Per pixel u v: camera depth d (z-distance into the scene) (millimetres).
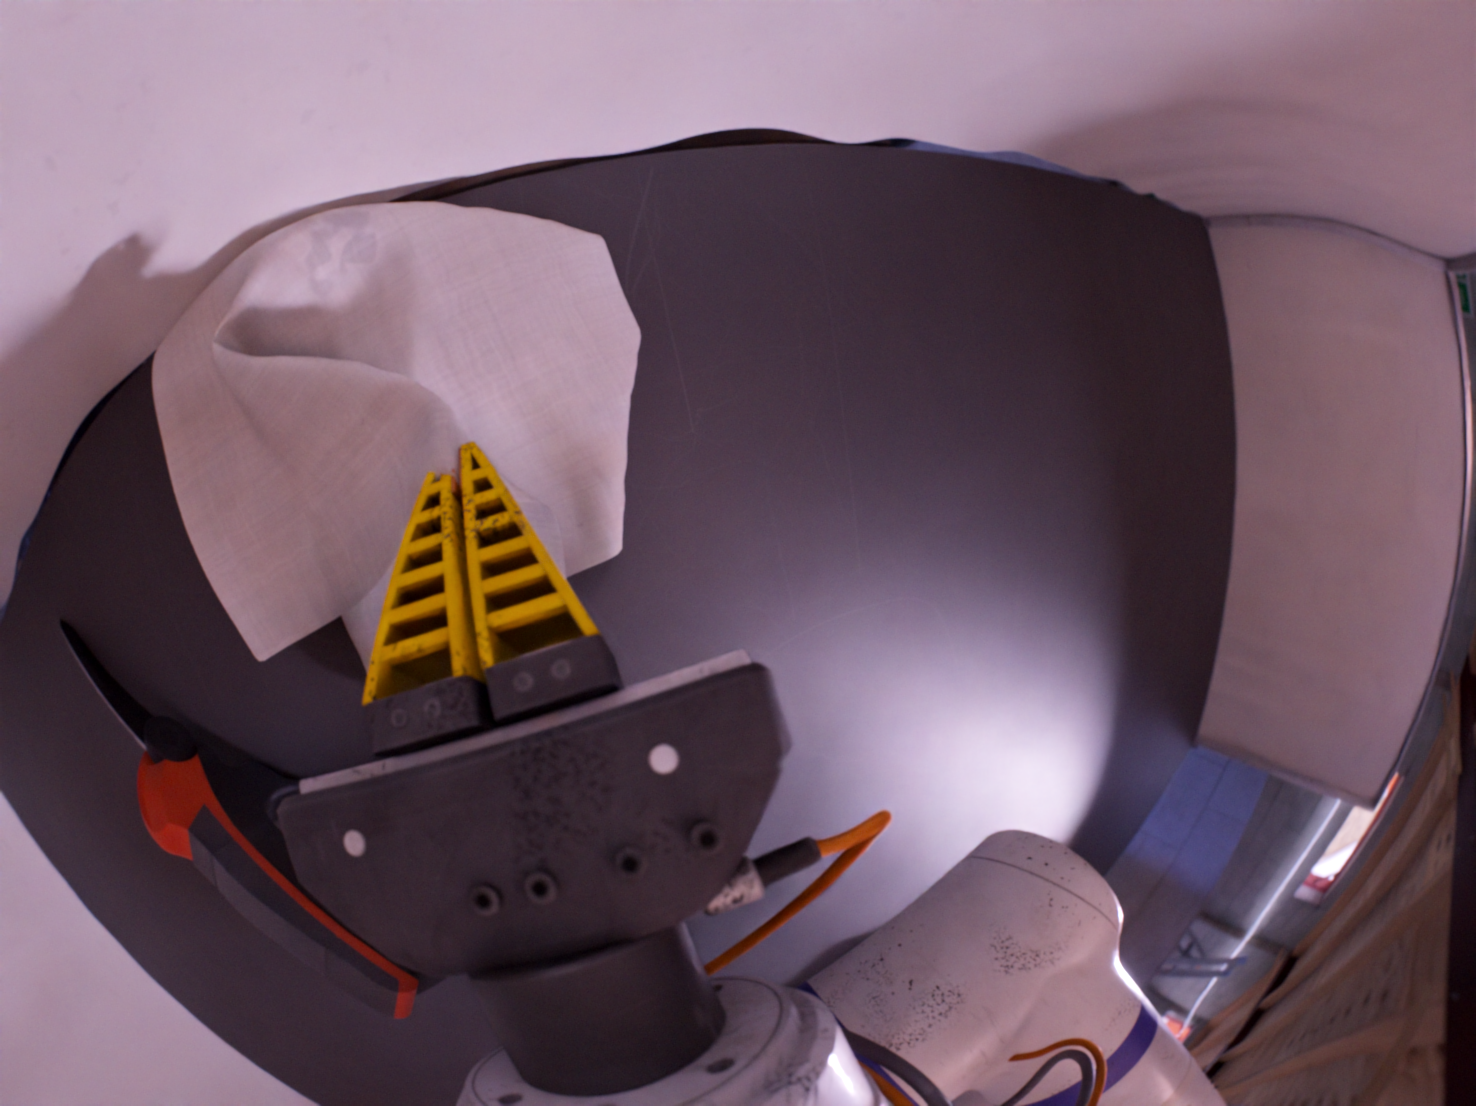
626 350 191
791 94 173
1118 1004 126
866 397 260
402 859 76
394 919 70
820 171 222
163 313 85
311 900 106
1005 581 350
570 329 176
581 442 187
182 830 79
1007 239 296
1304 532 633
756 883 94
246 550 139
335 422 130
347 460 141
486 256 153
